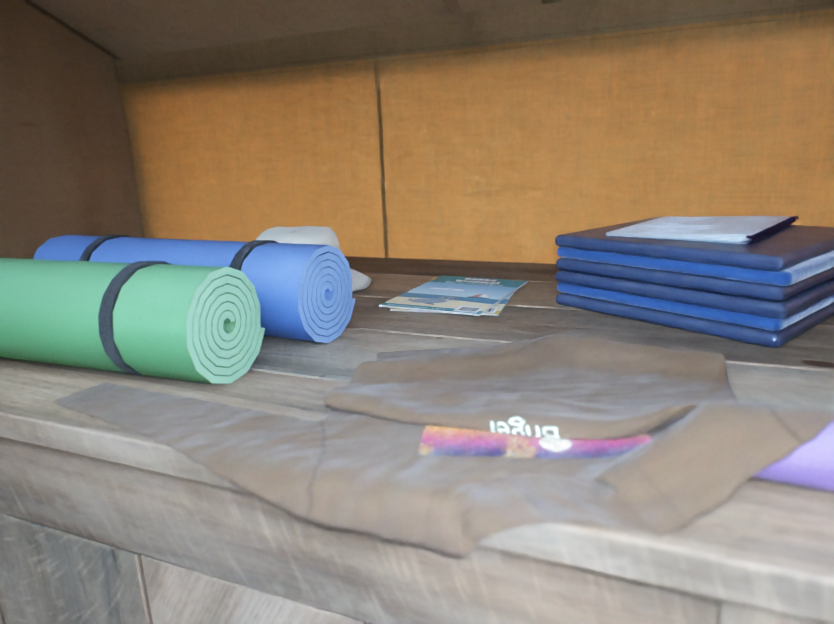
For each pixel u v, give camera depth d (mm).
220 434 532
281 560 520
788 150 1101
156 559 597
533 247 1337
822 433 395
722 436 413
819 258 748
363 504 436
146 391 640
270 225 1600
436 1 1241
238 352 666
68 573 662
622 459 433
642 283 816
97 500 602
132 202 1731
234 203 1620
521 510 404
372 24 1352
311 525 496
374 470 460
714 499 394
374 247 1496
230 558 546
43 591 692
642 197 1227
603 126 1223
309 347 773
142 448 532
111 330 622
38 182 1494
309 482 458
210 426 549
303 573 514
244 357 677
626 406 555
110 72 1645
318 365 705
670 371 625
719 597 359
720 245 760
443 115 1344
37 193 1494
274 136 1526
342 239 1522
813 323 759
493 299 958
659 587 389
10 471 651
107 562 628
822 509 396
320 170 1503
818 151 1086
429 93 1342
